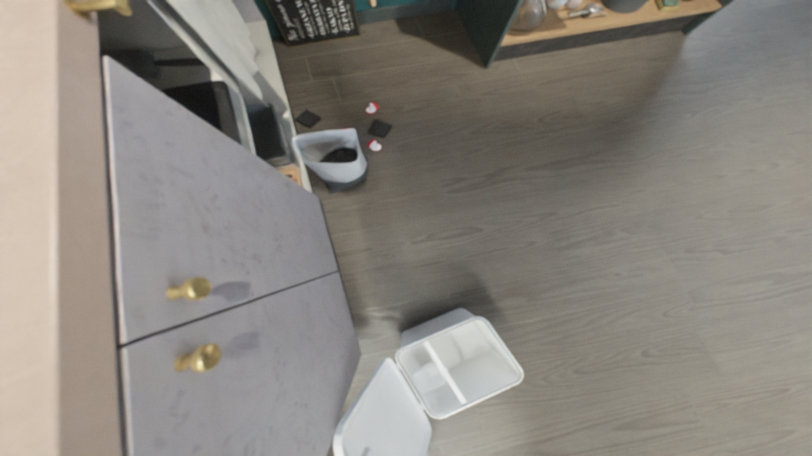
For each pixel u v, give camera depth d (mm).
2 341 166
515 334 979
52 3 240
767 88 1254
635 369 947
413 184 1135
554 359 957
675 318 991
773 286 1019
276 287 464
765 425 901
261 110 1021
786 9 1380
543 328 984
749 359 954
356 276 1036
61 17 242
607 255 1053
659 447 886
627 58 1303
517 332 981
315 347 539
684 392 928
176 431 220
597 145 1180
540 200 1114
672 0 1151
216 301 313
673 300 1008
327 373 554
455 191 1126
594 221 1089
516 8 967
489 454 883
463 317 869
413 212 1103
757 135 1189
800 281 1024
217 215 369
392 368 767
